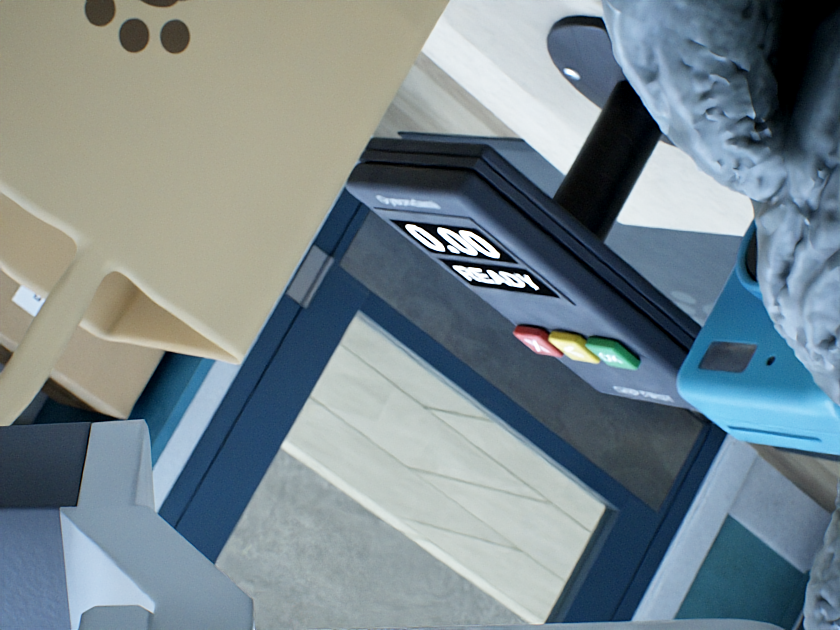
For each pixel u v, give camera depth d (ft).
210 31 2.921
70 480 0.716
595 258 3.285
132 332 3.243
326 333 13.023
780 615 15.084
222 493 12.747
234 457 12.769
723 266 12.029
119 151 2.868
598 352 3.391
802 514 15.085
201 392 12.556
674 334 3.376
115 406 11.160
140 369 11.217
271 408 12.870
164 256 2.910
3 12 2.777
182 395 11.144
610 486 14.227
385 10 3.052
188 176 2.919
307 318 12.947
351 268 13.068
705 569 14.697
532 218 3.227
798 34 1.834
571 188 3.414
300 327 12.927
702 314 12.872
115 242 2.873
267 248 2.983
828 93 1.762
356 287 13.104
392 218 3.370
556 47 3.504
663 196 3.889
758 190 1.799
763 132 1.784
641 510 14.377
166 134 2.899
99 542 0.683
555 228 3.242
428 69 11.682
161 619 0.645
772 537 14.958
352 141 3.035
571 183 3.418
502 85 3.806
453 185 3.168
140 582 0.662
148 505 0.748
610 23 1.789
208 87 2.925
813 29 1.818
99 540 0.684
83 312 2.858
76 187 2.841
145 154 2.886
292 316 12.889
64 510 0.701
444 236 3.318
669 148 3.689
